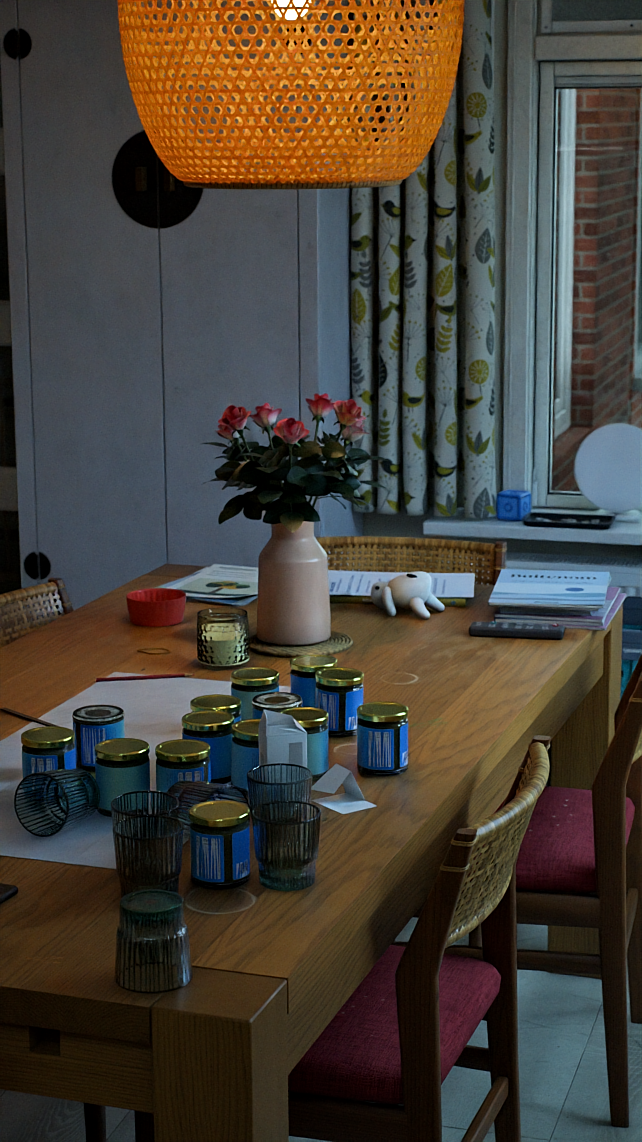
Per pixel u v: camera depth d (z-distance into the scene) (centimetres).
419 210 505.9
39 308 513.0
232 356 501.4
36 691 339.2
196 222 496.9
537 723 344.4
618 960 344.5
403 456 520.3
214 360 502.9
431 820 278.8
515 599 381.9
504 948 305.9
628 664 475.0
